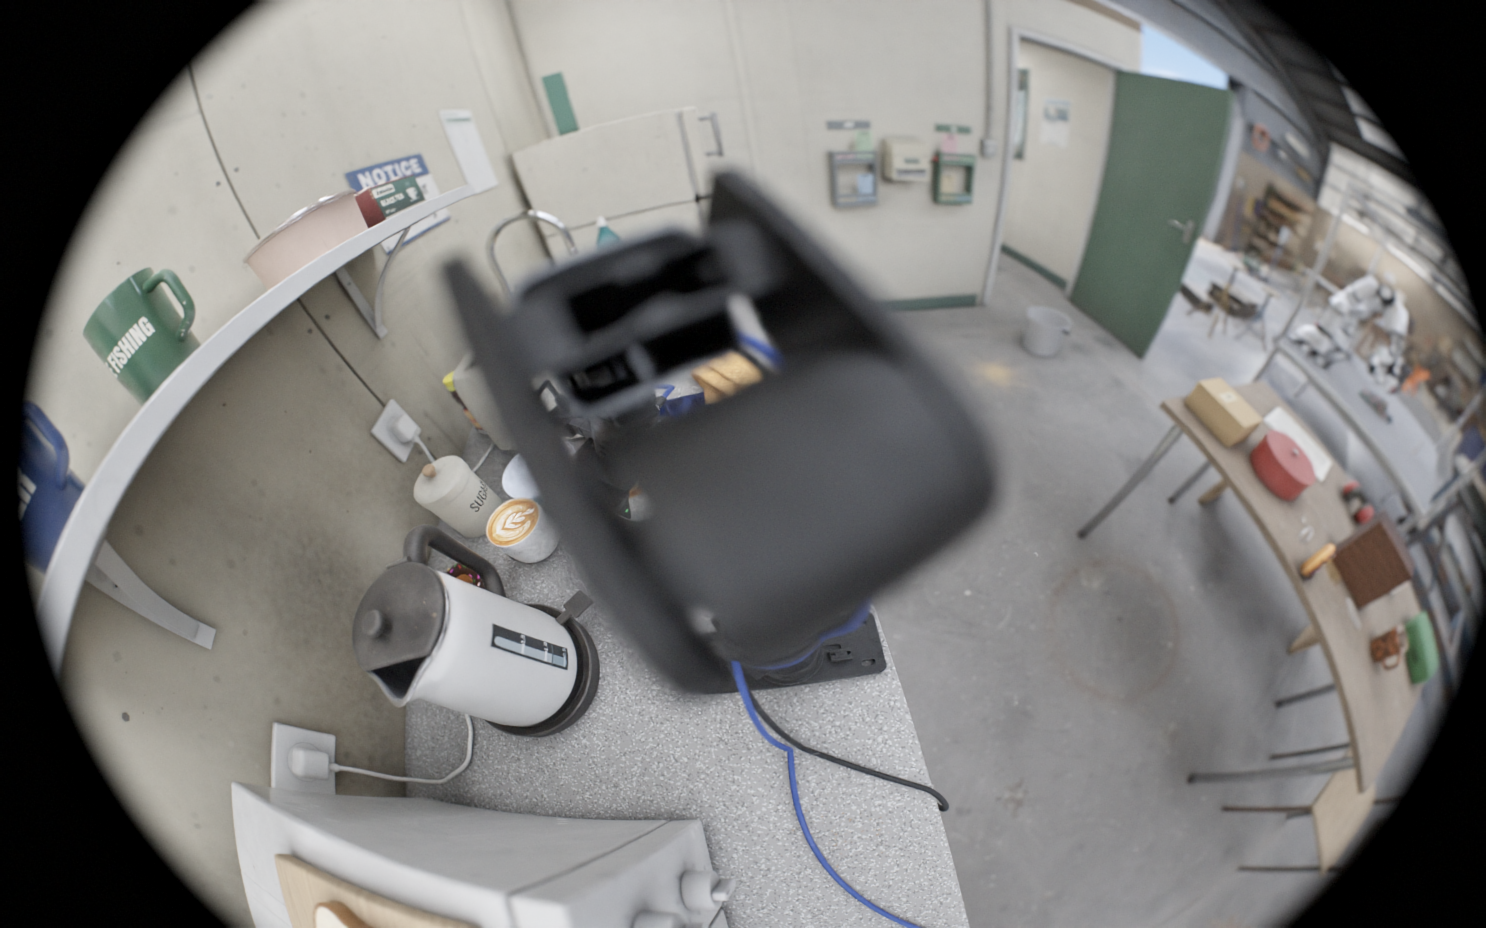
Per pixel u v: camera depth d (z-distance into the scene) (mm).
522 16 698
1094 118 1437
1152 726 824
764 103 1331
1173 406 785
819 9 898
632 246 110
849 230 1979
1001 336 2231
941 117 1408
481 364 62
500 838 185
